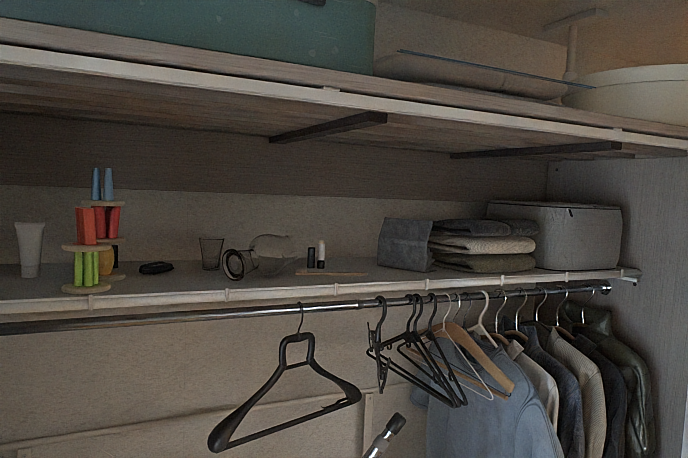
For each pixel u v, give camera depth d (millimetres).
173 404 1329
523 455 1193
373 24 691
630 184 1515
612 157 1497
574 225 1365
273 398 1453
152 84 762
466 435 1387
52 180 1128
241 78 590
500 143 1268
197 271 1115
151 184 1220
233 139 1296
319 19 645
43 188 1149
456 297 1319
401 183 1534
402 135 1162
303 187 1394
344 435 1573
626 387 1420
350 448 1587
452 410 1433
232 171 1303
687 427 1167
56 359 1196
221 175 1292
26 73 691
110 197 955
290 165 1371
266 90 604
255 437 1078
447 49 1597
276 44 624
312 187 1406
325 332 1506
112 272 1004
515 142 1290
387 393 1629
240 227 1360
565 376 1270
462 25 1613
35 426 1191
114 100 875
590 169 1642
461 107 750
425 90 691
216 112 953
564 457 1270
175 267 1154
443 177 1601
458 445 1419
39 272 972
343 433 1570
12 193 1124
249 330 1401
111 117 1116
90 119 1123
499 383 1187
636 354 1410
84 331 1217
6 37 479
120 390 1267
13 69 684
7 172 1089
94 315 1223
